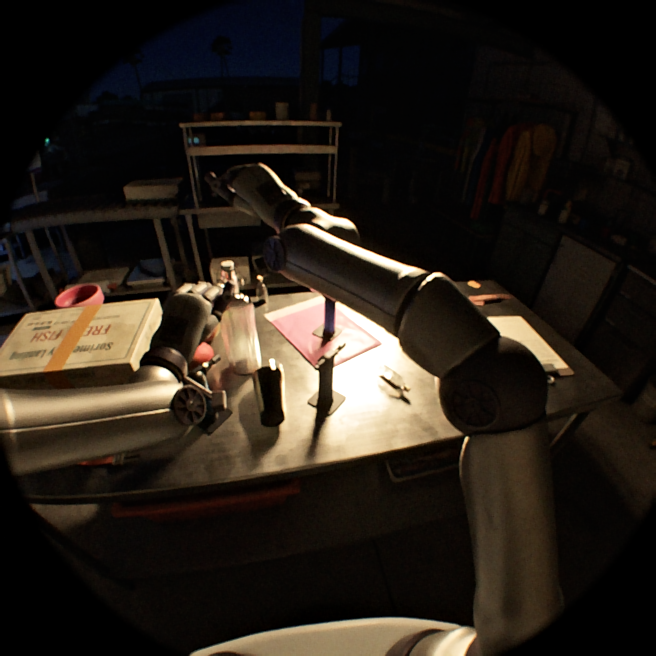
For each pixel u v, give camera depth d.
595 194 2.474
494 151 3.219
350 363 0.886
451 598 1.107
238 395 0.772
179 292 0.468
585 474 1.545
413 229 4.645
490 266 3.186
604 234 2.133
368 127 9.338
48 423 0.200
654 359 1.728
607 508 1.378
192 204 2.143
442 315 0.259
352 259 0.322
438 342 0.257
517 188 2.911
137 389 0.291
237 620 1.017
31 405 0.195
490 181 3.271
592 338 2.113
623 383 1.893
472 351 0.247
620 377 1.913
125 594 1.020
